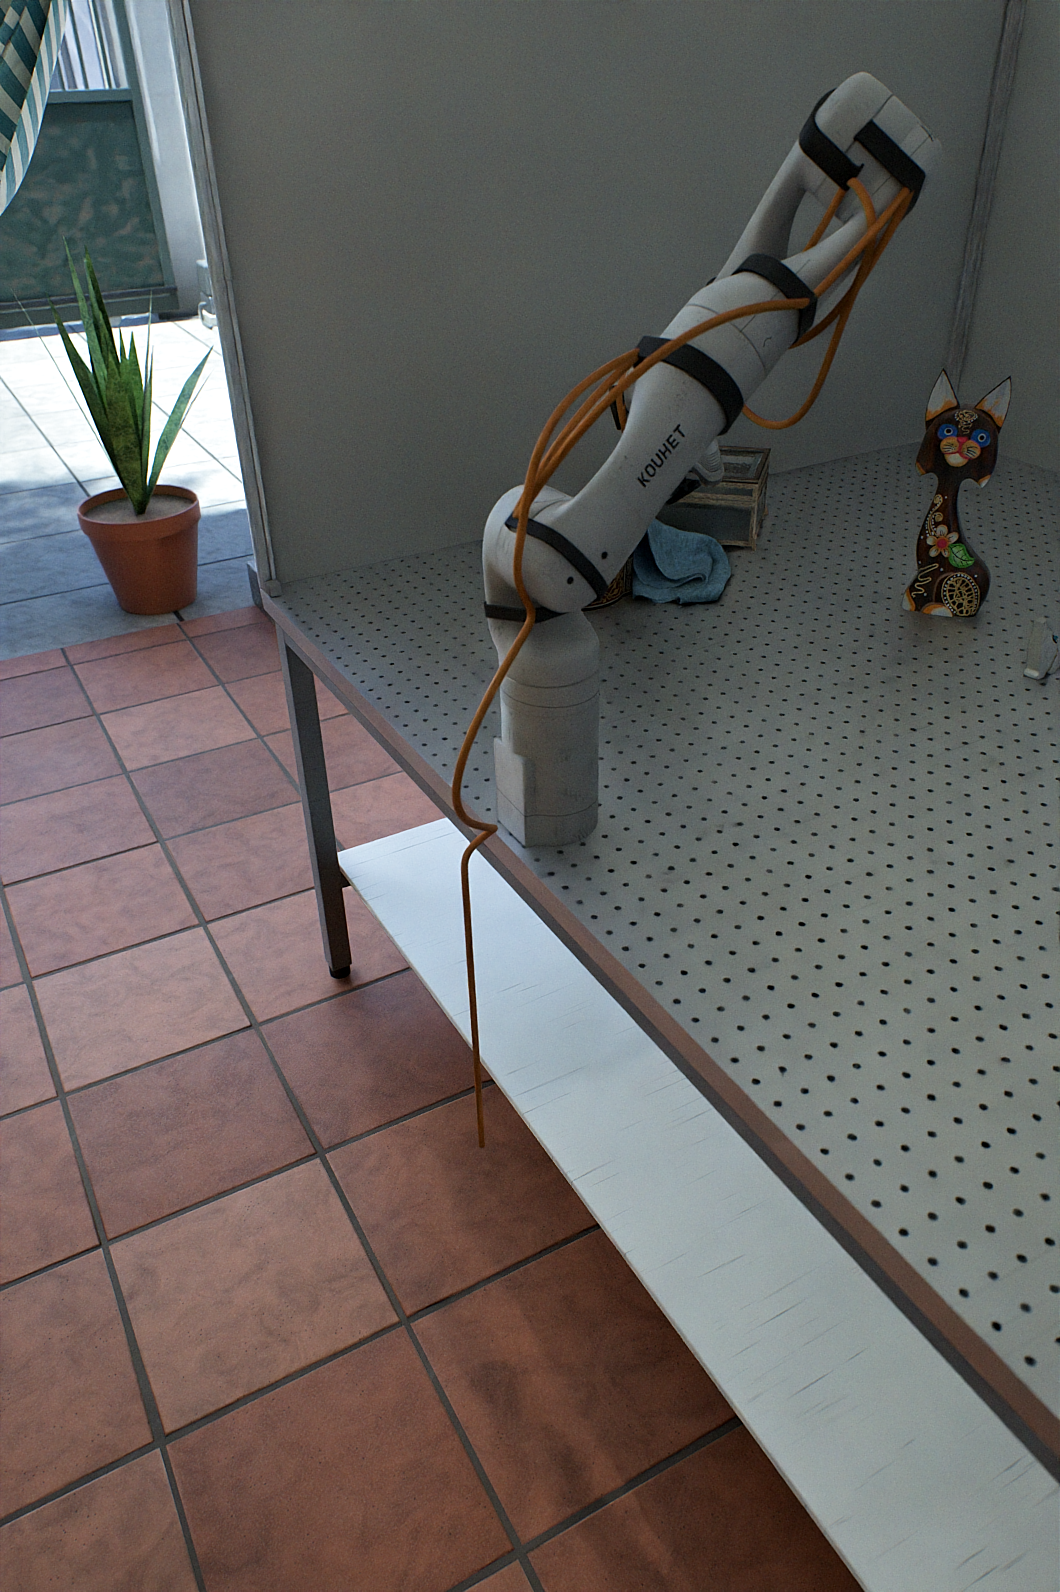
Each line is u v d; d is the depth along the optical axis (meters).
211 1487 1.363
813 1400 1.188
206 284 6.387
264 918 2.212
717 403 1.006
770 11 1.688
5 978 2.094
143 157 6.181
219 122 1.420
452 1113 1.807
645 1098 1.517
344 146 1.497
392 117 1.509
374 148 1.515
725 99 1.714
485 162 1.590
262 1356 1.491
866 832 1.171
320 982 2.061
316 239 1.531
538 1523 1.322
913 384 2.136
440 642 1.551
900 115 0.998
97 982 2.077
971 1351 0.743
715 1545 1.299
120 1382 1.470
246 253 1.499
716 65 1.685
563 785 1.129
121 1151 1.765
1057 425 2.012
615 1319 1.519
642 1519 1.322
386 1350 1.492
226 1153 1.756
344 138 1.493
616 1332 1.505
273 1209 1.671
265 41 1.405
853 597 1.635
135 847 2.415
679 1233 1.350
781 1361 1.222
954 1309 0.744
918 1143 0.851
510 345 1.726
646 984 0.995
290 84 1.438
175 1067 1.903
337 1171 1.723
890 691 1.410
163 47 6.094
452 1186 1.695
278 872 2.330
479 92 1.546
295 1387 1.456
